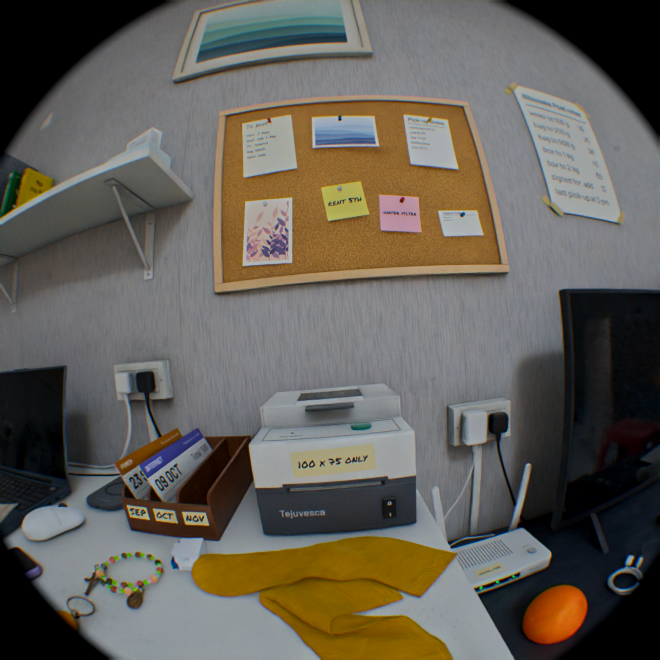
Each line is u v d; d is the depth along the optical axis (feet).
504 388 2.093
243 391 2.075
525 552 1.498
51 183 1.962
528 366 2.092
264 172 1.990
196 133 2.037
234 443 1.908
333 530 1.203
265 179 2.016
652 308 1.505
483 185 2.031
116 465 1.198
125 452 1.896
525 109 2.036
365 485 1.204
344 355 2.078
